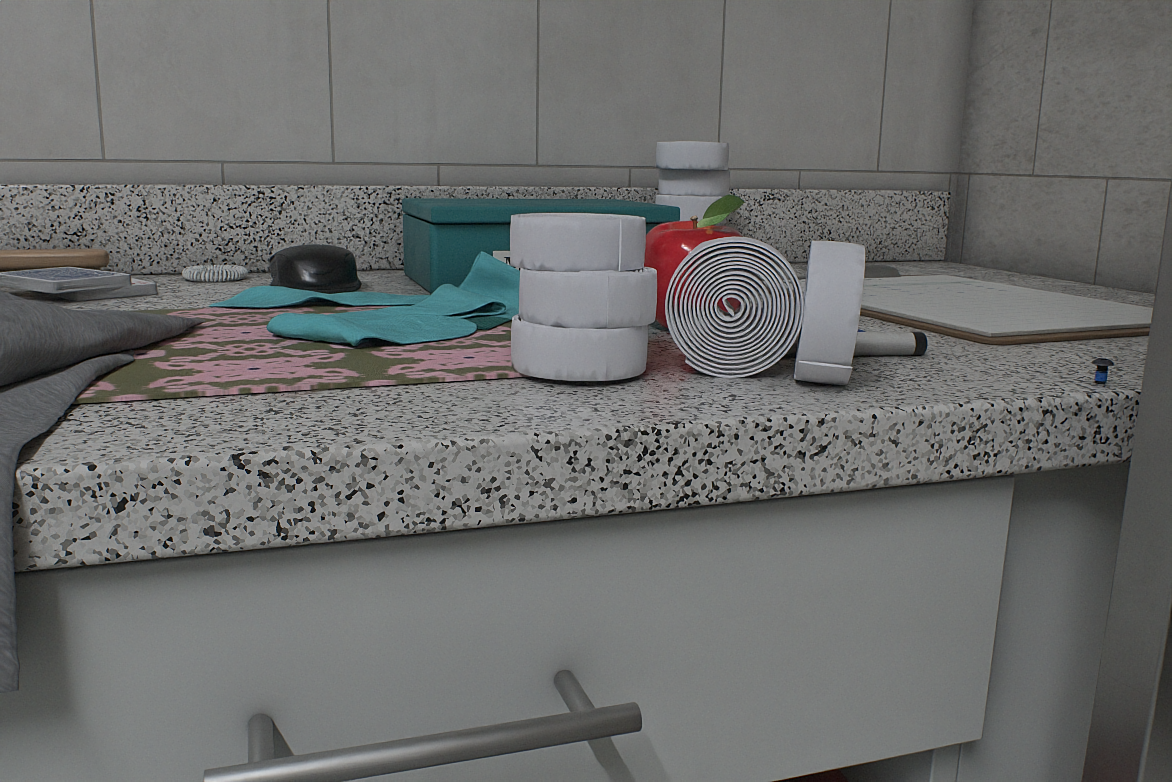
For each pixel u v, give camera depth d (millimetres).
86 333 482
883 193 1114
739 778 482
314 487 373
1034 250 1053
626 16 997
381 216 948
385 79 939
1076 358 576
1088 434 488
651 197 1029
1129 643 446
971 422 463
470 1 947
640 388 480
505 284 712
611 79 1007
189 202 893
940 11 1106
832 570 472
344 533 381
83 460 352
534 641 430
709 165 930
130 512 354
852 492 466
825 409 445
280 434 390
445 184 978
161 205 886
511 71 974
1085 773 474
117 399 435
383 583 403
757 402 456
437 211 770
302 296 726
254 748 375
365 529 383
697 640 456
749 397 465
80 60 857
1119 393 490
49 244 865
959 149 1153
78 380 443
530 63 978
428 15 938
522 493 400
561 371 480
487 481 394
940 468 463
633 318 482
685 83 1032
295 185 920
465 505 394
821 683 485
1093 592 555
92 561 354
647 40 1010
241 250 916
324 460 372
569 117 1002
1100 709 464
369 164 952
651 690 455
